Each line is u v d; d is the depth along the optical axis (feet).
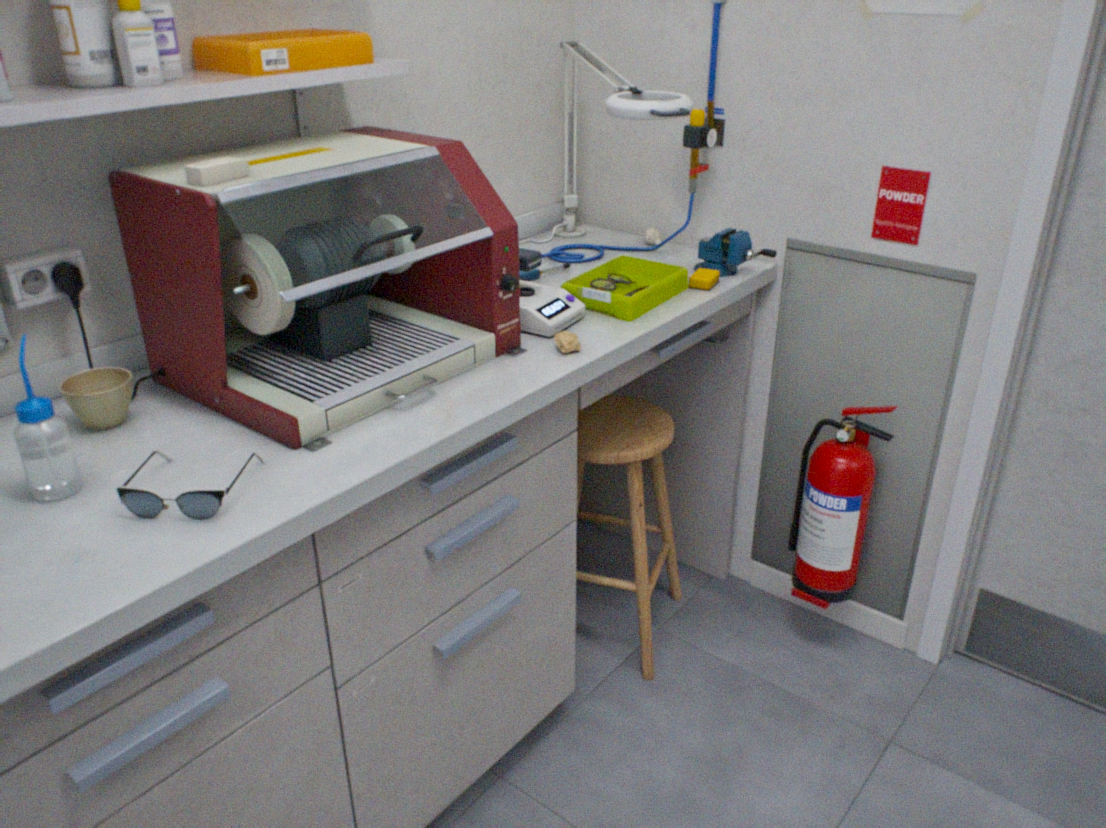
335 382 4.687
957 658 7.374
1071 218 5.798
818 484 6.787
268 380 4.720
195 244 4.263
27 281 4.552
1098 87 5.463
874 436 6.579
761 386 7.454
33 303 4.555
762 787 6.248
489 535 5.242
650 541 8.696
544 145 7.467
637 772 6.365
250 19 5.181
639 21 6.978
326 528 4.220
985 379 6.258
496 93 6.871
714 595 8.102
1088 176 5.658
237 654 4.014
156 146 4.965
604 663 7.334
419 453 4.362
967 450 6.515
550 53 7.212
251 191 4.201
